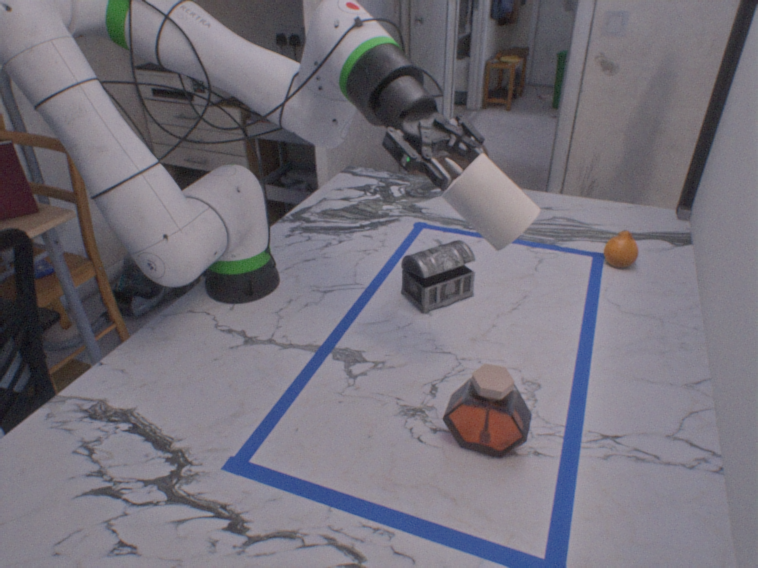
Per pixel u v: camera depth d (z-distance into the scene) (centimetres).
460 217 141.7
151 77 253.2
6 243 104.6
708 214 117.6
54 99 77.0
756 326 73.4
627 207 145.2
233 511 70.2
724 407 79.6
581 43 207.6
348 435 80.6
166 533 67.8
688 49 196.3
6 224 161.8
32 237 158.9
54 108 77.5
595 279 115.5
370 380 90.4
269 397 87.5
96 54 241.9
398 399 86.7
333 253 126.7
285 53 262.0
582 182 235.6
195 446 79.3
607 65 209.2
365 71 72.7
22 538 67.5
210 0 264.0
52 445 79.8
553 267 119.9
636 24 198.8
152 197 83.4
